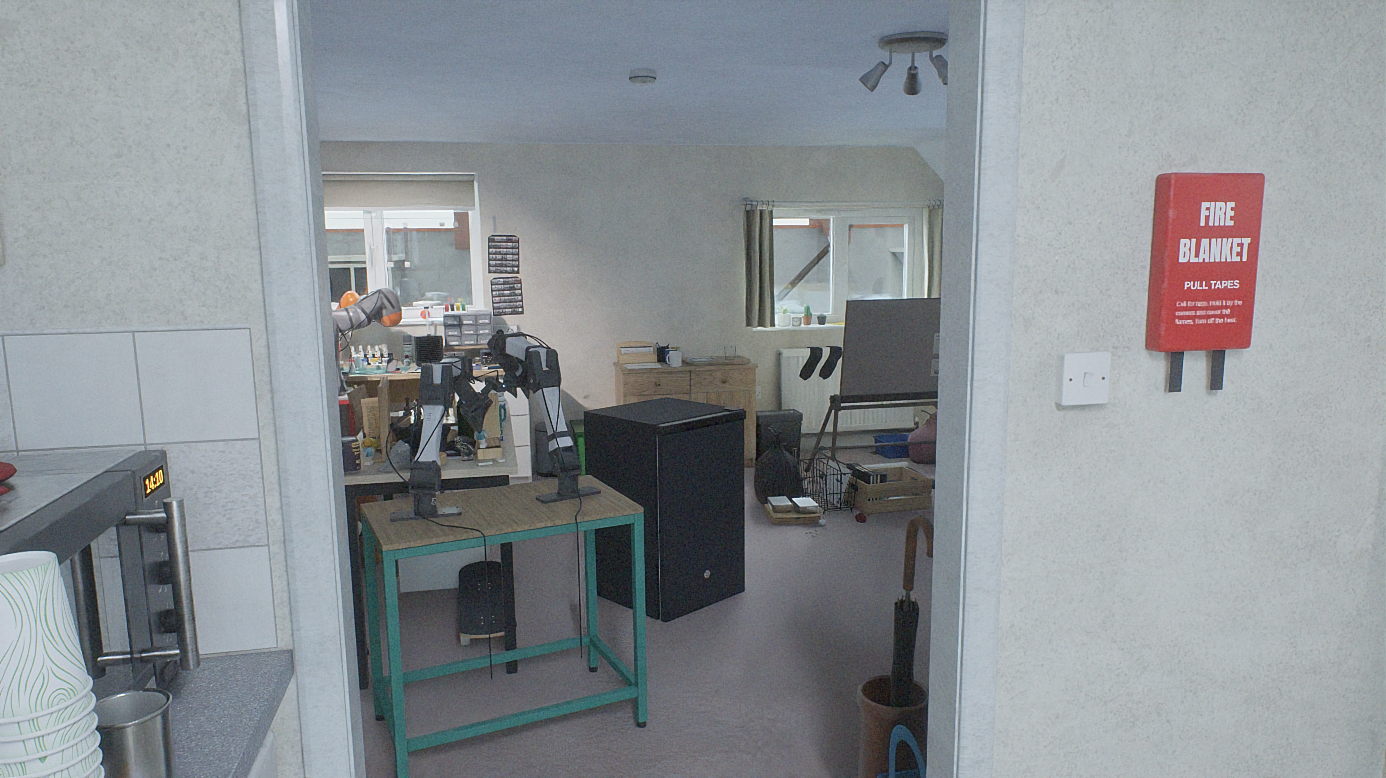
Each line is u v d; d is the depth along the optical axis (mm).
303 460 1282
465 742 2790
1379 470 1700
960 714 1582
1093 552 1596
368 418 3430
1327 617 1726
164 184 1208
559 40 2606
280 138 1215
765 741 2775
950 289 1539
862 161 6404
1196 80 1500
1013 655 1593
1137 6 1459
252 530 1292
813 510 4961
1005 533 1553
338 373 5009
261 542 1297
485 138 5698
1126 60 1469
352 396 3498
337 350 4988
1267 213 1567
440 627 3637
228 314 1248
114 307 1217
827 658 3323
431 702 3038
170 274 1225
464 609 3575
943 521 1600
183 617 1101
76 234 1195
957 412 1534
